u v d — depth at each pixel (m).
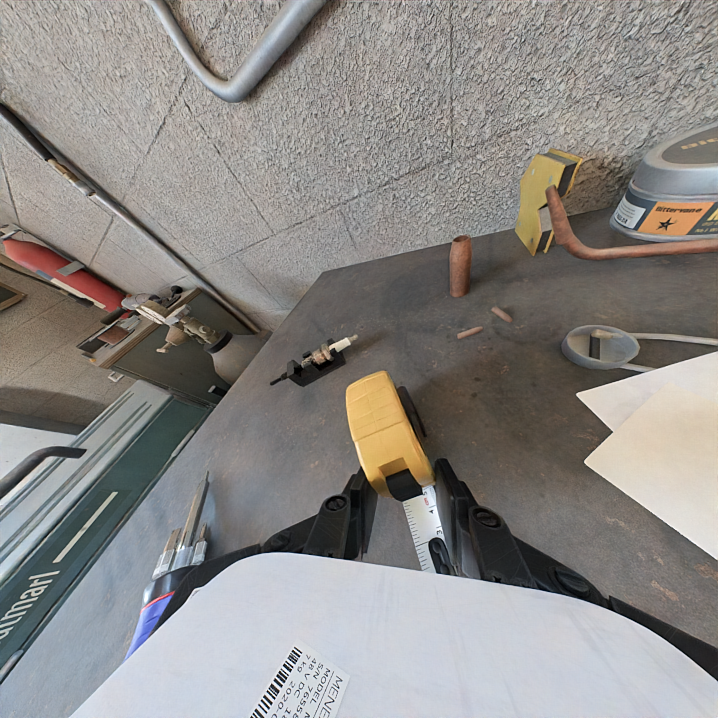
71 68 0.280
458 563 0.070
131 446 0.289
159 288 0.861
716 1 0.131
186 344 0.669
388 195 0.296
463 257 0.181
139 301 0.760
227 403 0.264
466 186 0.258
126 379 1.686
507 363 0.151
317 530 0.059
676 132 0.177
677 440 0.093
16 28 0.261
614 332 0.127
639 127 0.181
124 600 0.151
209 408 0.384
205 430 0.246
